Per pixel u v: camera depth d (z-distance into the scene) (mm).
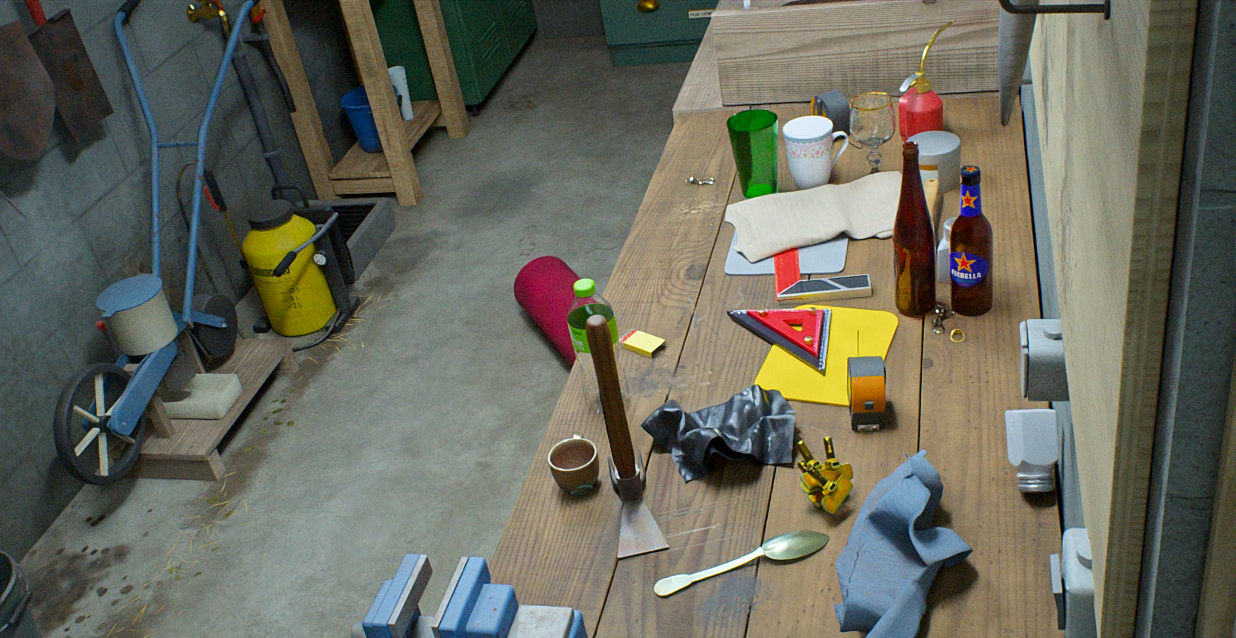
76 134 3126
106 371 2988
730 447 1537
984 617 1316
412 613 1304
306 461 3217
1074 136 1003
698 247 2066
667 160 2359
